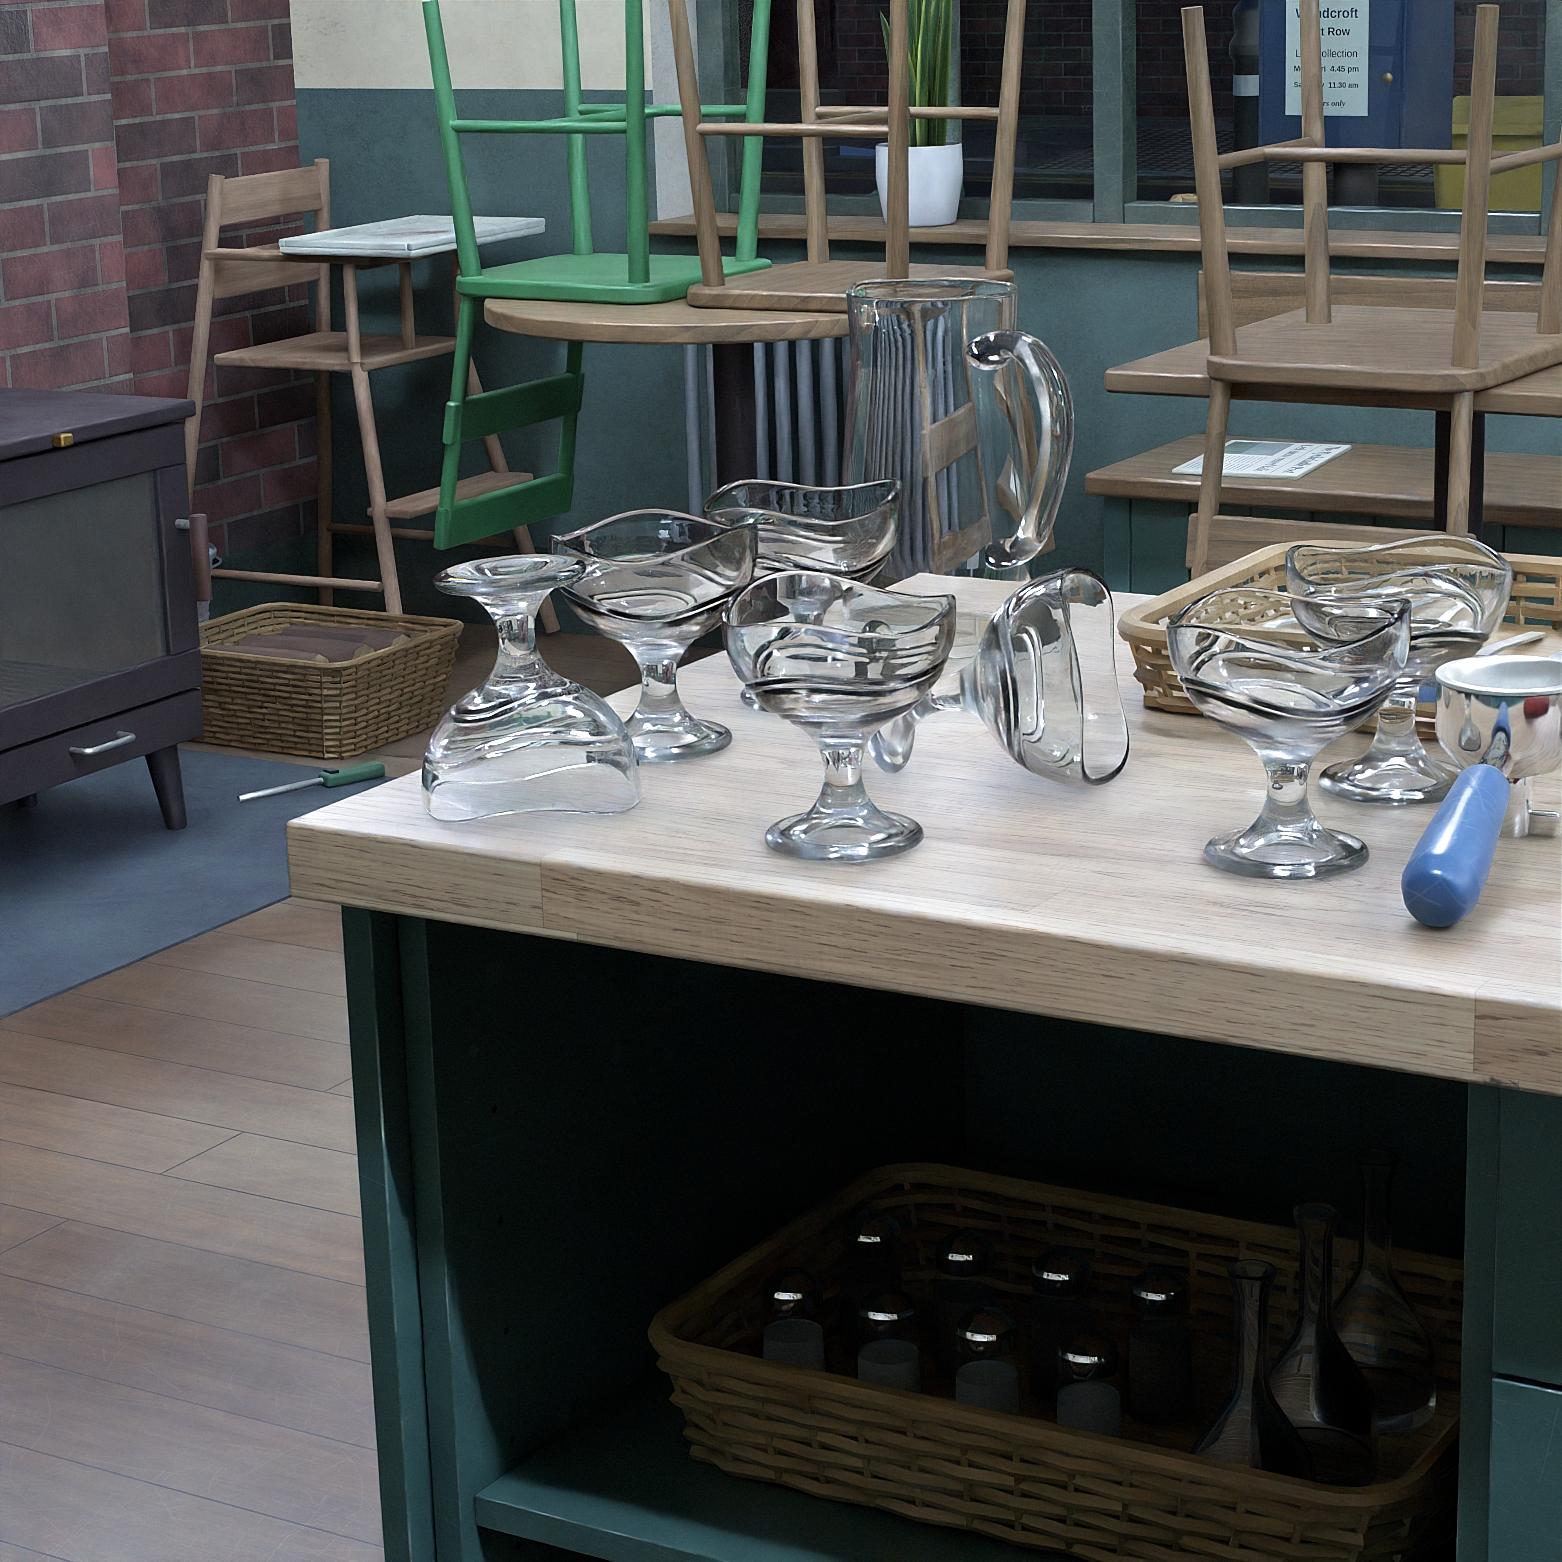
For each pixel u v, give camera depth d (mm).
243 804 5198
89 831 5074
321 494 6438
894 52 4758
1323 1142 2152
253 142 6276
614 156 6034
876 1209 2190
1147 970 1449
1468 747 1560
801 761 1765
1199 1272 2081
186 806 5196
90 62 5378
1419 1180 2123
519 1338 1845
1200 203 4122
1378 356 4121
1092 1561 1725
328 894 1678
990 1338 1785
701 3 6042
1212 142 4099
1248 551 4172
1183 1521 1679
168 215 6096
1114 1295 2052
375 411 6444
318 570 6506
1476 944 1434
